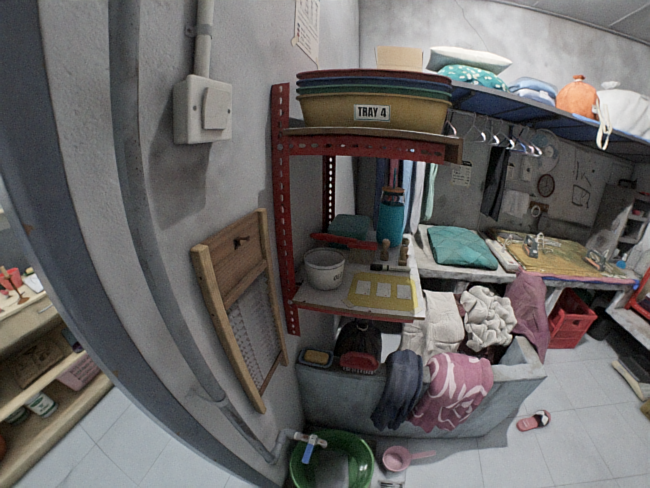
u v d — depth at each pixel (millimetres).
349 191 1511
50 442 433
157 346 193
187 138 188
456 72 916
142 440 649
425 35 1213
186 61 174
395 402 595
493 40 1071
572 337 1079
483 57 836
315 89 384
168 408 187
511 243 1381
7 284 467
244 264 367
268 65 343
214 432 272
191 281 258
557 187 1384
